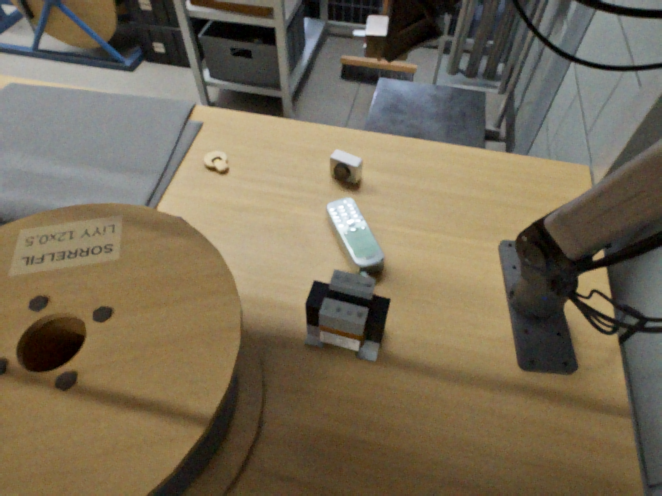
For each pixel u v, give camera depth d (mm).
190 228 448
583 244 450
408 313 588
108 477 312
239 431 485
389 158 768
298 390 525
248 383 517
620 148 668
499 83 2258
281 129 812
